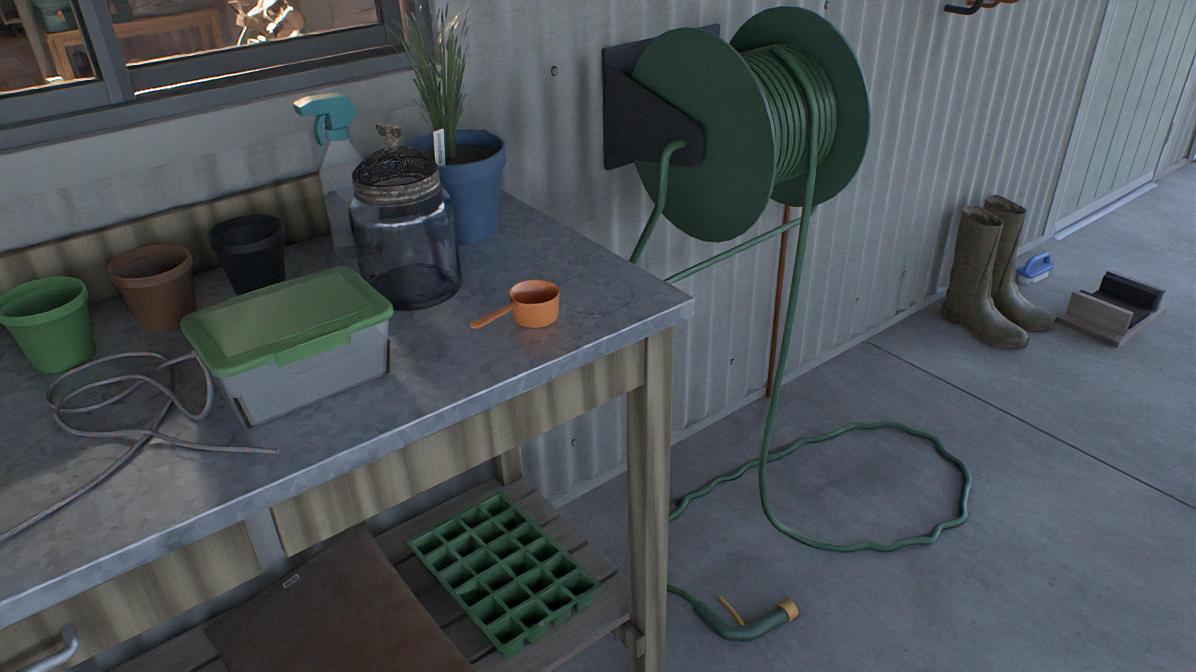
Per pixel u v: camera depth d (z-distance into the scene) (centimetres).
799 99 148.9
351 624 143.7
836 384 249.5
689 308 119.0
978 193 276.9
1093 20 275.4
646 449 130.2
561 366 108.0
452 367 105.8
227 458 92.1
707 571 191.1
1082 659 170.0
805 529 201.3
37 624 81.3
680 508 205.9
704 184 153.9
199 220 125.1
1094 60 286.7
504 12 145.3
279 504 93.3
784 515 205.3
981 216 263.9
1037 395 243.0
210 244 117.4
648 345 120.1
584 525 203.9
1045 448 223.7
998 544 196.0
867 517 204.1
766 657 172.0
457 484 187.1
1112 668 168.1
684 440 229.7
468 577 158.7
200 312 99.5
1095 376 250.1
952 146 254.0
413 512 180.5
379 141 141.7
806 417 236.8
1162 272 301.4
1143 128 338.3
